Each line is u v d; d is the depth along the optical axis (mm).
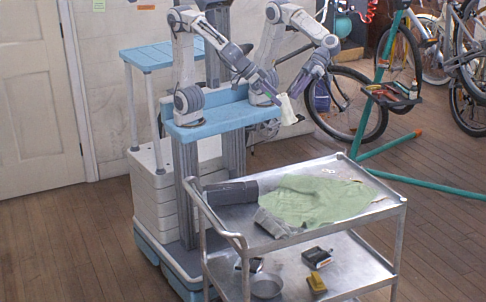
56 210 3671
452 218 3453
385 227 3392
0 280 3063
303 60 4317
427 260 3103
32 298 2927
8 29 3412
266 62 2469
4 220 3585
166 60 2617
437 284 2927
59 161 3850
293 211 2111
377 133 4169
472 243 3226
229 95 2603
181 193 2737
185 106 2328
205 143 3044
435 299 2829
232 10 3934
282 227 1959
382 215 2077
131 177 3048
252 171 4052
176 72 2321
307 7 4159
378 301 2829
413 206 3585
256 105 2568
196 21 2148
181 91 2330
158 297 2904
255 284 2234
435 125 4646
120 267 3131
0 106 3559
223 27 2531
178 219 2858
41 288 2995
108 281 3028
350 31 6178
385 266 2321
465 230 3339
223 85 2579
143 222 3073
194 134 2354
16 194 3817
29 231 3468
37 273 3106
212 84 2536
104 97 3804
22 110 3626
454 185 3797
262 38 2436
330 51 2176
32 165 3785
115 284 3005
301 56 4297
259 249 1902
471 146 4294
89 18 3570
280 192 2234
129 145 4009
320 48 2175
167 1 3727
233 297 2184
